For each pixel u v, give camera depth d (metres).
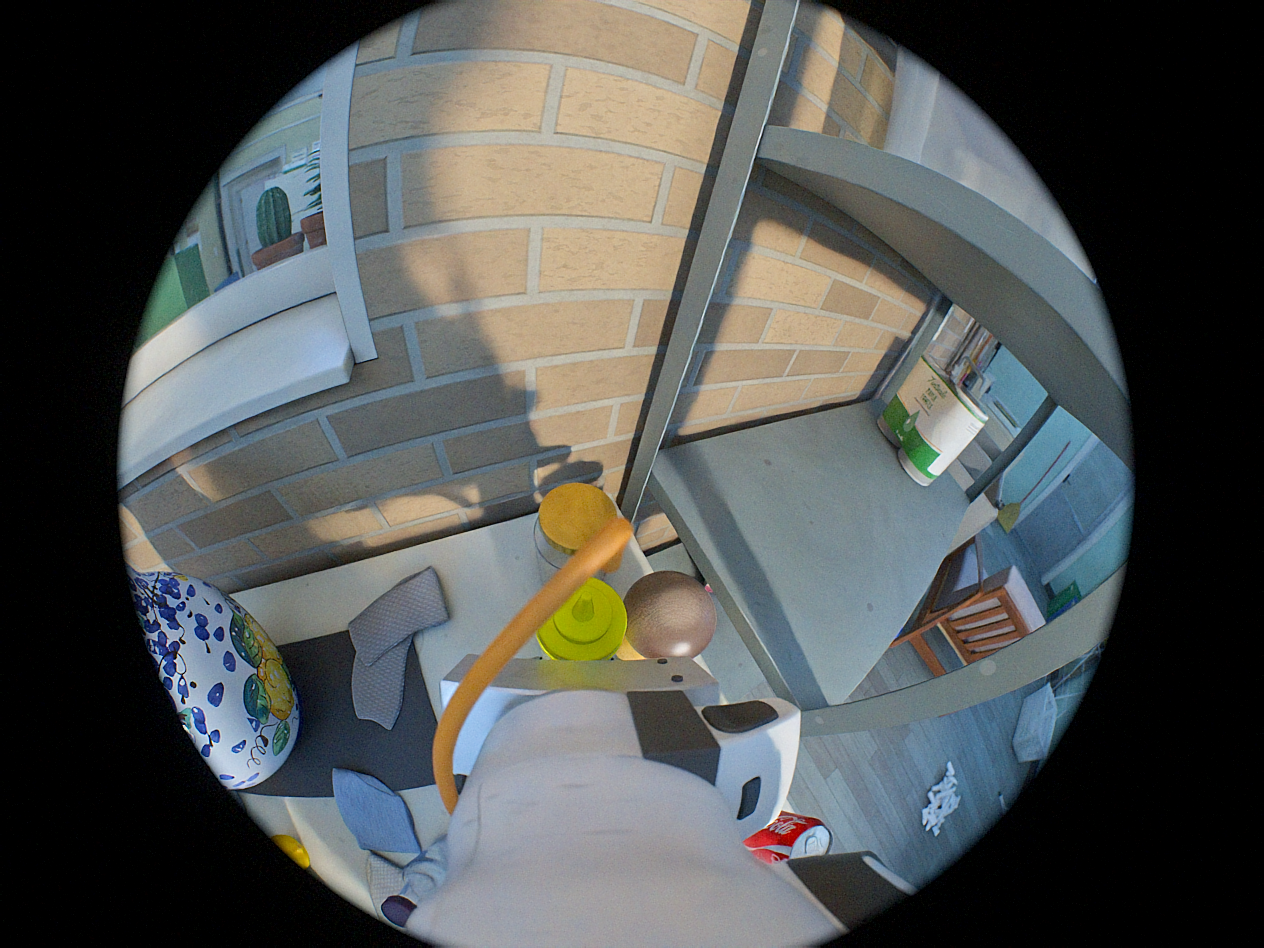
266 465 0.211
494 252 0.210
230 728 0.073
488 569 0.393
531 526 0.445
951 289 0.313
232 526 0.215
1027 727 0.646
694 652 0.256
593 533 0.308
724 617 0.744
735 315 0.373
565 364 0.327
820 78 0.133
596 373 0.354
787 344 0.463
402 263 0.179
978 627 0.861
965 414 0.434
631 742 0.075
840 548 0.421
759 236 0.291
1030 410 1.835
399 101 0.085
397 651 0.291
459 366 0.271
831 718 0.228
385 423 0.270
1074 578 1.277
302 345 0.195
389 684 0.264
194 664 0.069
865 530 0.453
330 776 0.166
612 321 0.311
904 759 0.835
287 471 0.232
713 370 0.436
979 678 0.105
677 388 0.347
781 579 0.374
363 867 0.101
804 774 0.847
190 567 0.184
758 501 0.450
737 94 0.153
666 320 0.338
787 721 0.095
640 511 0.662
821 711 0.240
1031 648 0.074
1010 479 2.221
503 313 0.254
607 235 0.238
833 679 0.294
